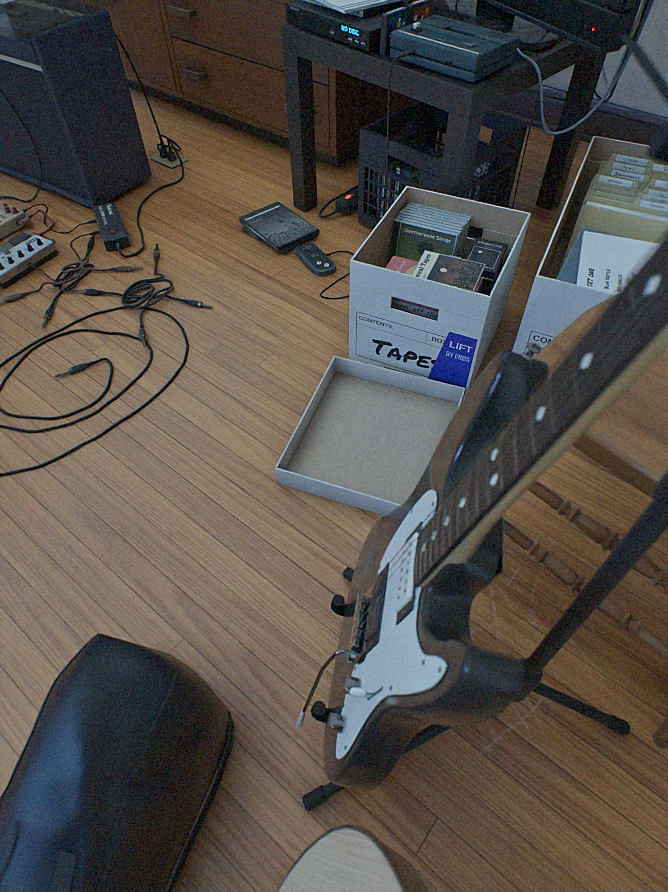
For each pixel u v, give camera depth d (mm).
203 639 895
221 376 1253
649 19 1637
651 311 274
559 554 979
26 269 1480
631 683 848
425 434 1142
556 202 1653
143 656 603
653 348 279
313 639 893
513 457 380
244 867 717
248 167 1835
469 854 723
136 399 1213
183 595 940
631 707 827
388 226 1208
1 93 1515
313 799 741
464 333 1083
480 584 479
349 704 629
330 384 1230
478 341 1082
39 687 853
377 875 406
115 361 1286
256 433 1152
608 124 1852
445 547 460
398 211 1237
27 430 1156
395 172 1445
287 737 808
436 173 1330
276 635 898
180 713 620
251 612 921
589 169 1411
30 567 975
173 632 903
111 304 1411
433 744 800
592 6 1045
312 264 1474
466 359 1125
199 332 1343
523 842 730
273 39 1628
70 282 1469
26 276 1487
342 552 986
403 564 564
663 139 254
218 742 714
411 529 597
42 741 568
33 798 554
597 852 722
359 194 1550
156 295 1423
